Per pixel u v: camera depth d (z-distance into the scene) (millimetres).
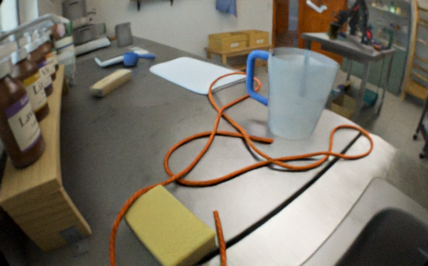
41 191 169
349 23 1602
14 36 195
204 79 626
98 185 308
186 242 201
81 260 196
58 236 199
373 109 1903
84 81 732
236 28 3094
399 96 2759
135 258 212
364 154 338
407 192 254
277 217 261
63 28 977
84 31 1161
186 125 447
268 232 243
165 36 2543
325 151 343
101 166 345
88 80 736
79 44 1200
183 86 606
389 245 246
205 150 372
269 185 308
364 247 281
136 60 813
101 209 269
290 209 270
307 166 327
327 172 321
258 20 3256
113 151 380
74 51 1043
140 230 210
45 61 335
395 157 331
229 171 336
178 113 488
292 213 264
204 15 2704
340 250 202
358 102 1425
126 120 471
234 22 3024
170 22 2489
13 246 152
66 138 417
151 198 249
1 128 147
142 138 413
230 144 392
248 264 209
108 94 602
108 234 236
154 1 2235
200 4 2591
